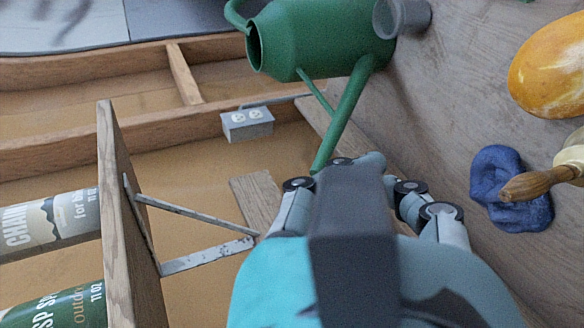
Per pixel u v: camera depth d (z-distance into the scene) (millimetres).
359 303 56
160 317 378
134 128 780
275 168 819
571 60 315
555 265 423
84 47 1043
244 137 739
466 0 446
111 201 312
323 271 55
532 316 459
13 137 852
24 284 567
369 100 710
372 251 52
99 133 385
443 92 525
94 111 955
